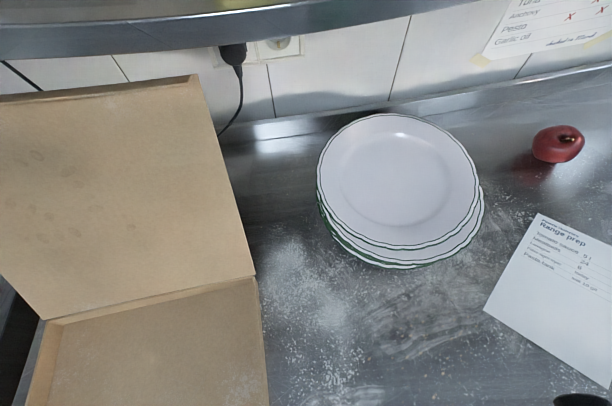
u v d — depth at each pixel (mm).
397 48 654
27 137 417
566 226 624
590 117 726
